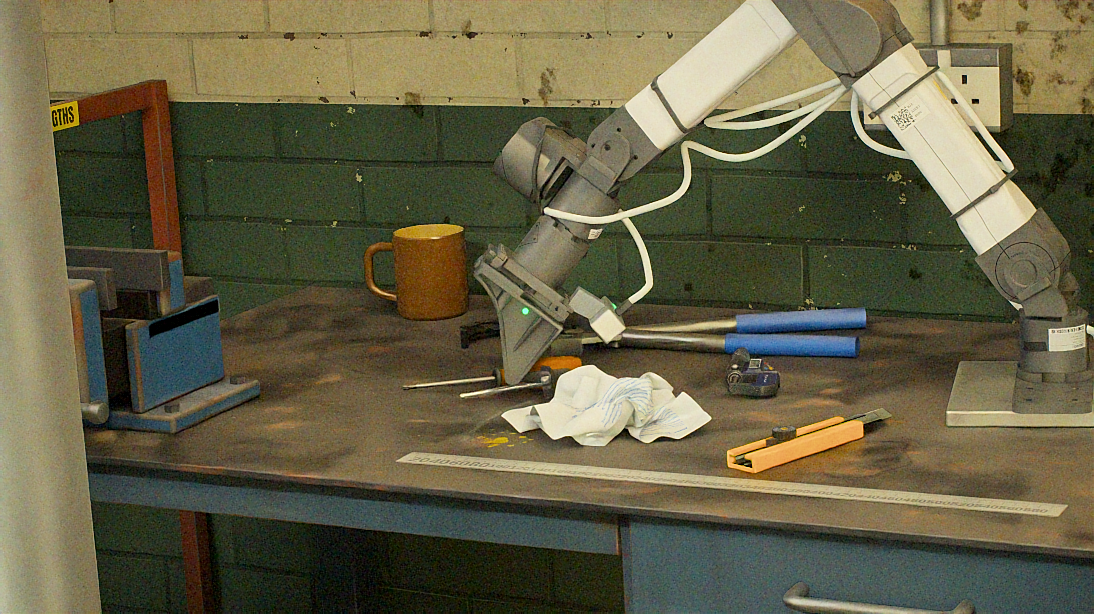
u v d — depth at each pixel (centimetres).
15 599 57.7
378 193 295.9
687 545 208.1
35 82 55.7
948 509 201.2
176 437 236.7
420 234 284.6
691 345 256.8
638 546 210.3
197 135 305.9
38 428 56.9
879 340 258.4
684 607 209.6
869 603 201.6
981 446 218.2
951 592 198.1
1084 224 257.5
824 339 251.9
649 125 235.3
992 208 226.6
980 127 230.9
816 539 202.5
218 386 247.8
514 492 212.7
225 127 303.8
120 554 326.2
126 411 240.2
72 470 57.6
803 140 269.7
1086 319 228.1
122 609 328.1
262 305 292.6
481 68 285.8
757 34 230.5
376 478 219.3
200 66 303.5
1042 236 225.5
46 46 313.5
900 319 267.0
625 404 225.9
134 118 309.7
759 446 217.3
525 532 216.4
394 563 306.5
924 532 195.8
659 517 208.7
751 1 229.7
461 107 288.1
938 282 266.2
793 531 203.3
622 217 240.9
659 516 206.0
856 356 251.3
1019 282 226.2
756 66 231.9
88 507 58.2
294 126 299.2
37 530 57.3
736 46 231.7
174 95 306.2
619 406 227.6
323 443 231.6
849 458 216.9
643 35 275.6
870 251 269.0
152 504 234.6
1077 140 255.9
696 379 246.9
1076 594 193.3
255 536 315.4
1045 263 225.6
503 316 241.9
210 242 308.6
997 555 195.6
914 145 228.2
